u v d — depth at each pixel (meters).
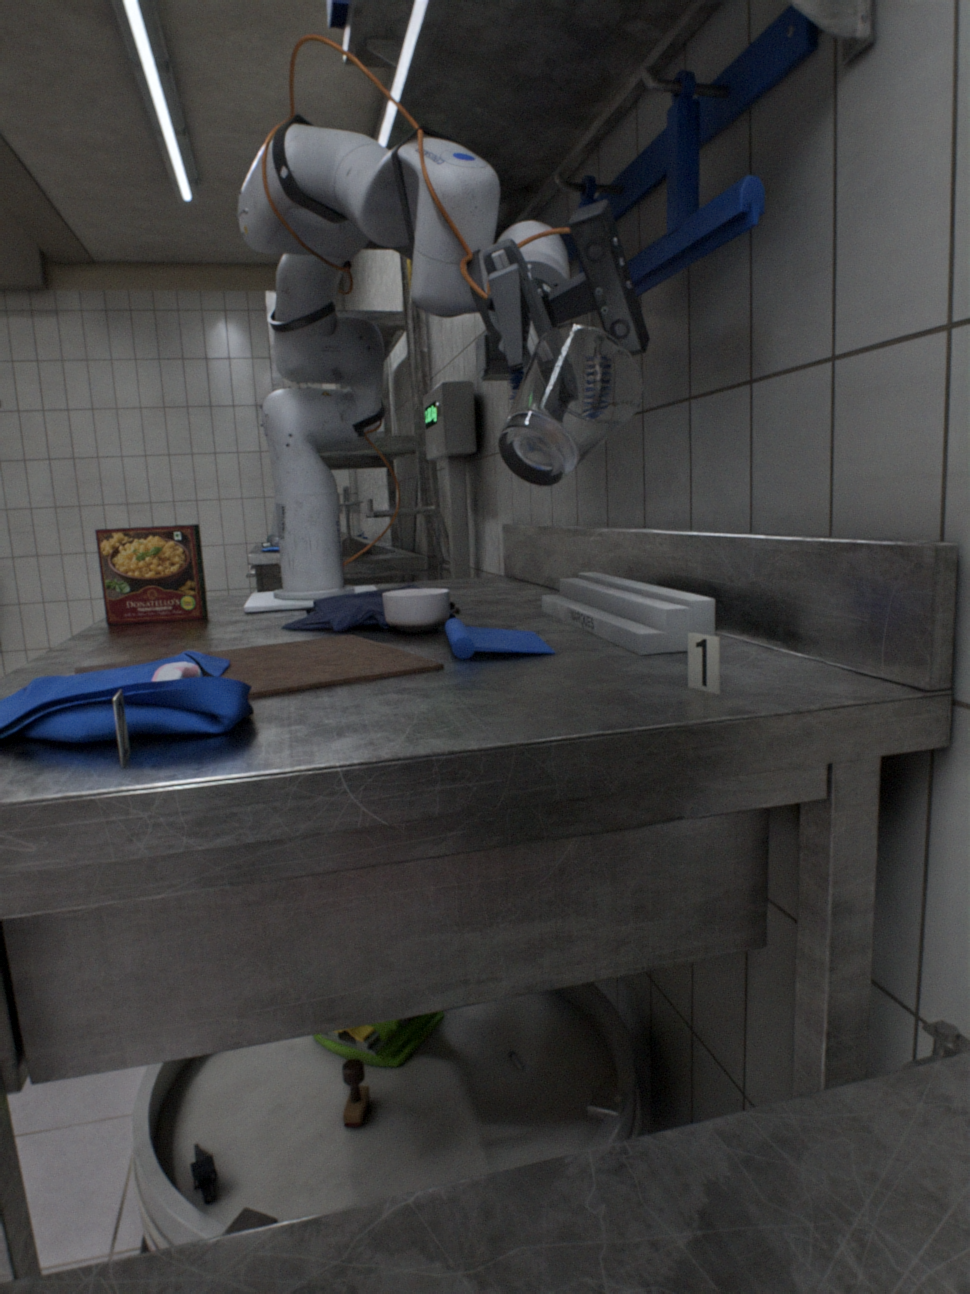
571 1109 1.033
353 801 0.459
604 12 0.798
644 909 0.633
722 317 0.798
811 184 0.650
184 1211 0.845
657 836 0.626
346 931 0.575
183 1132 1.020
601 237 0.643
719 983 0.922
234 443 4.479
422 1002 0.598
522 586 1.376
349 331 1.164
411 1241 0.153
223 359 4.400
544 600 1.034
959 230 0.515
